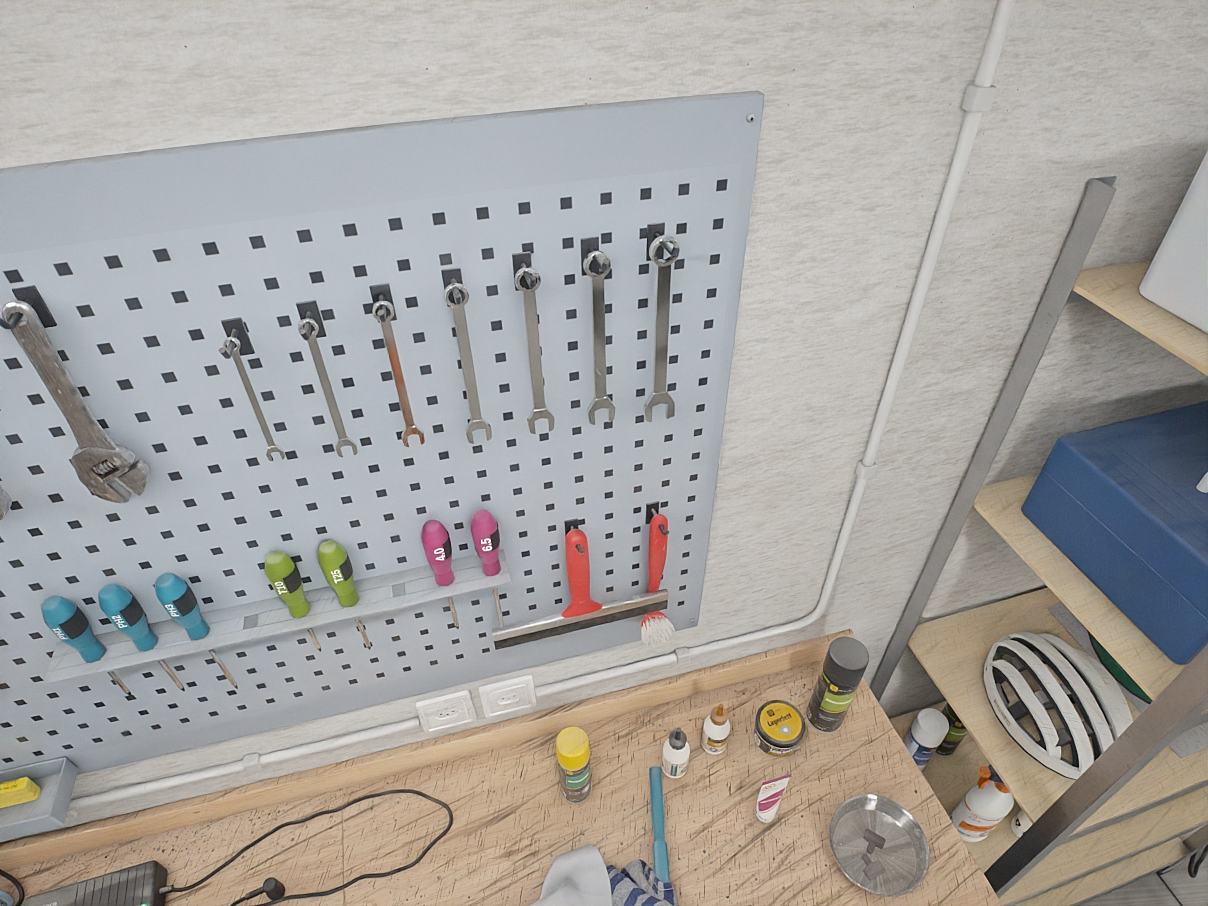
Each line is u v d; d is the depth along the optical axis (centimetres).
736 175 66.4
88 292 57.1
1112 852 141.6
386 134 55.9
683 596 108.2
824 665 115.1
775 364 85.5
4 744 88.3
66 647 79.4
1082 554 98.2
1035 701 117.1
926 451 104.9
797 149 68.4
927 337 89.7
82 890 100.2
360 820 113.0
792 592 119.6
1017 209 80.5
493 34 55.1
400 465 77.4
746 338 81.7
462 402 74.4
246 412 68.1
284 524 78.1
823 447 97.8
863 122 68.4
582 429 81.3
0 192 50.8
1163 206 86.5
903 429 100.1
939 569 121.2
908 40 64.3
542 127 58.9
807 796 115.2
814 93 65.2
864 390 92.8
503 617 99.4
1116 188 82.5
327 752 112.2
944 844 109.1
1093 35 68.9
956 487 113.2
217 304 60.7
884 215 76.1
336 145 55.4
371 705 104.3
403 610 92.7
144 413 65.2
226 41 50.5
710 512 97.2
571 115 58.9
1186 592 84.1
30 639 78.5
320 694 99.2
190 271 58.3
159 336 61.0
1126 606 92.7
